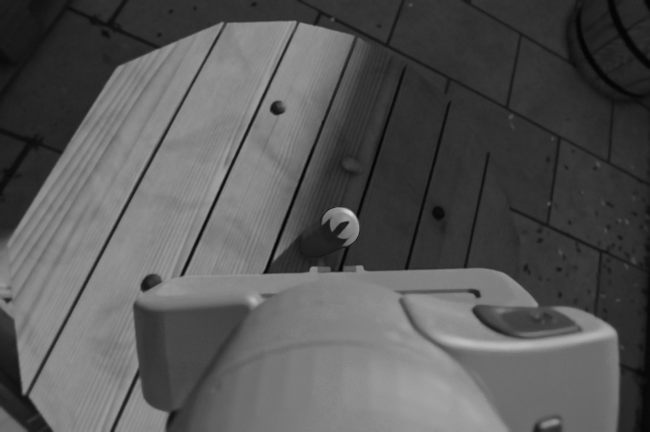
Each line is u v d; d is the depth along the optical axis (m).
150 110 0.599
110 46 1.153
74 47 1.121
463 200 0.739
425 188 0.720
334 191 0.662
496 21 1.692
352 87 0.722
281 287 0.195
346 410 0.059
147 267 0.548
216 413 0.066
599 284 1.522
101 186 0.554
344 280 0.119
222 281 0.207
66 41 1.118
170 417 0.113
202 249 0.576
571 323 0.106
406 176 0.713
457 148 0.764
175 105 0.613
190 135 0.610
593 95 1.777
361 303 0.099
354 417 0.058
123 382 0.507
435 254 0.694
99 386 0.498
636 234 1.652
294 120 0.670
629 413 1.424
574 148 1.656
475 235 0.729
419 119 0.752
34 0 1.097
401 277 0.206
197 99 0.626
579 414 0.101
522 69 1.671
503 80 1.619
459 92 1.528
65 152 0.549
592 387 0.102
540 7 1.808
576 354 0.099
